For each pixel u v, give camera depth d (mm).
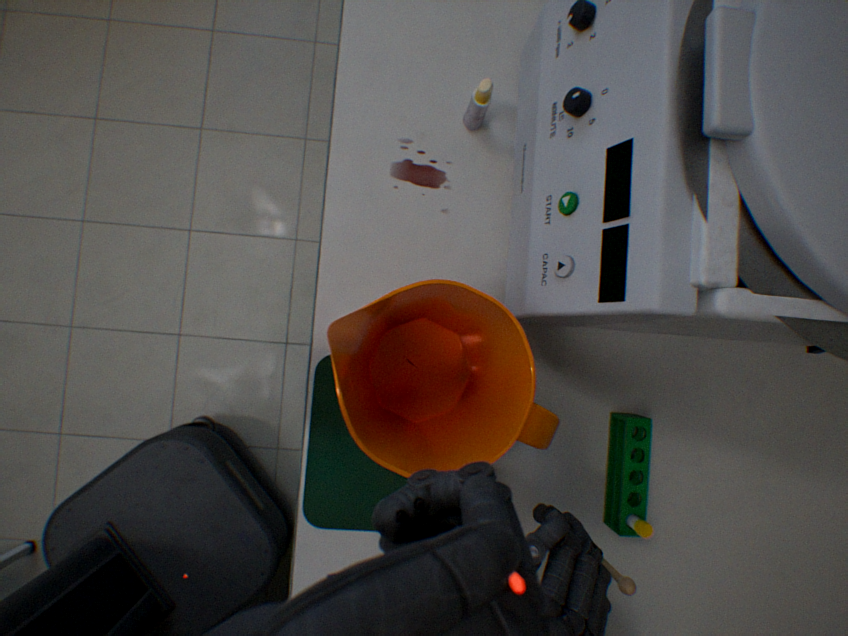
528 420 275
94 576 883
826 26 232
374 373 406
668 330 369
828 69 231
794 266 244
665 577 429
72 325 1241
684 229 257
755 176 235
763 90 229
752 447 441
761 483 440
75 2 1272
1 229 1234
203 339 1269
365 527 405
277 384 1282
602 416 429
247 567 1019
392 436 327
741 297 248
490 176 429
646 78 271
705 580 432
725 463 438
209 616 1008
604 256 287
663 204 257
